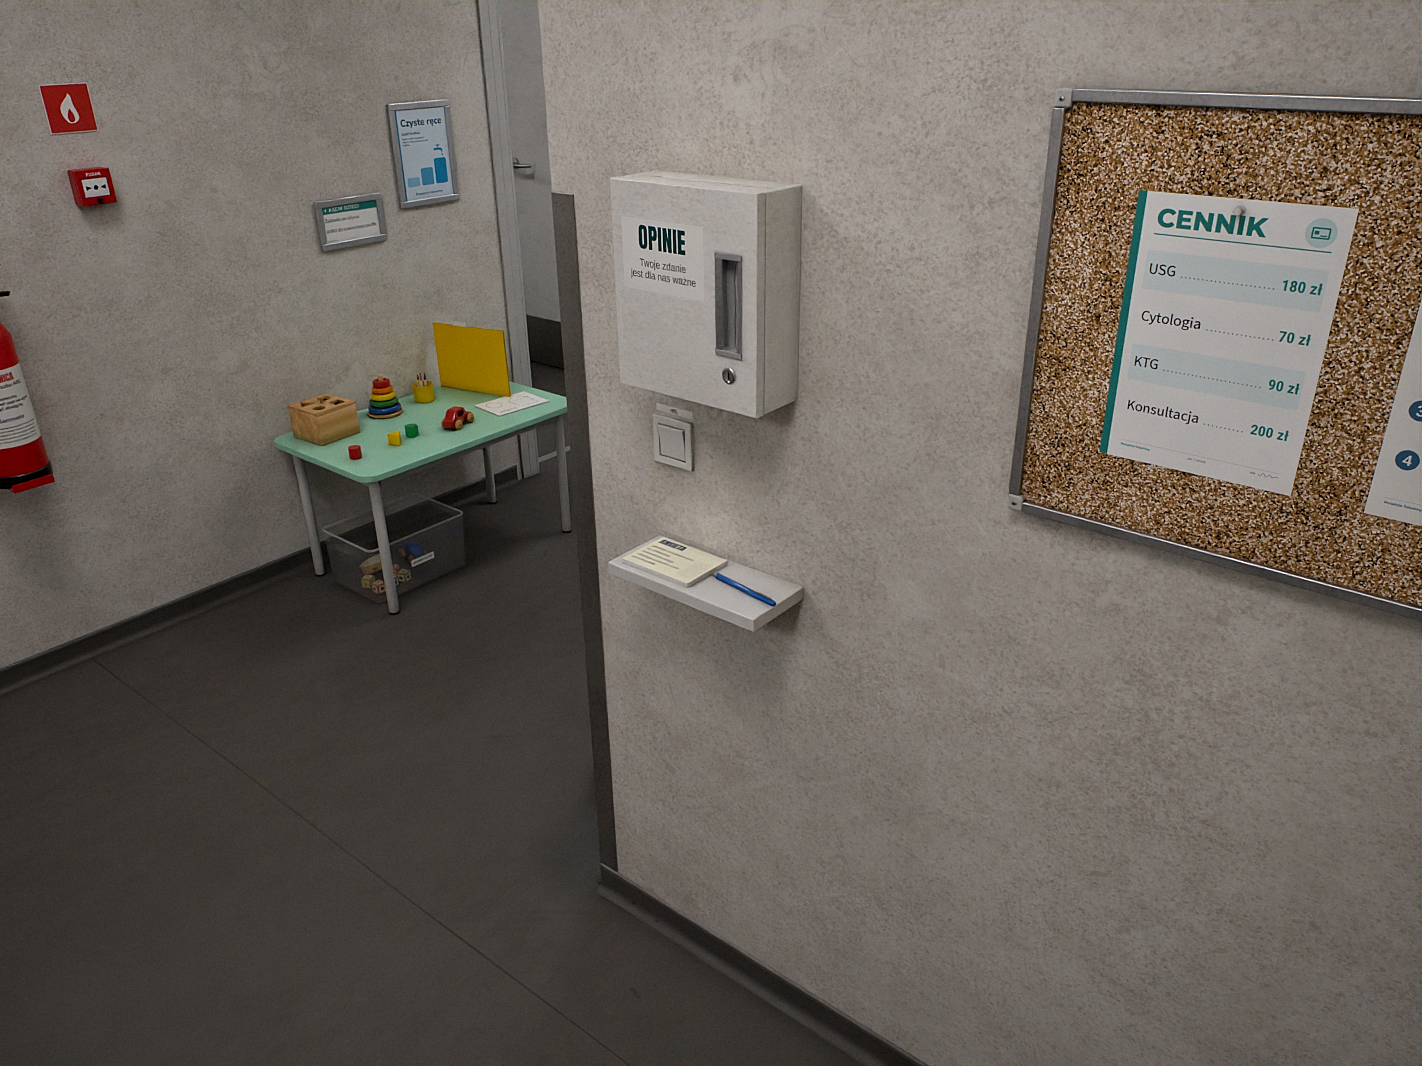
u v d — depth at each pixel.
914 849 1.725
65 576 3.146
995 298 1.317
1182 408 1.206
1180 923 1.453
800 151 1.421
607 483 1.900
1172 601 1.304
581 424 1.888
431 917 2.298
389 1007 2.092
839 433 1.538
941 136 1.291
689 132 1.526
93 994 2.129
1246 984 1.420
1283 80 1.049
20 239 2.830
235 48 3.122
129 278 3.065
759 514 1.692
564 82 1.644
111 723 2.946
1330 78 1.025
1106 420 1.267
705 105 1.493
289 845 2.504
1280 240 1.087
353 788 2.685
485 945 2.228
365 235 3.596
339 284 3.578
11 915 2.320
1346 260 1.056
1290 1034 1.404
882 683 1.648
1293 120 1.045
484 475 4.291
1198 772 1.360
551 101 1.675
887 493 1.520
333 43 3.344
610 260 1.710
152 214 3.067
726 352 1.486
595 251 1.725
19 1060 1.996
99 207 2.956
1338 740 1.234
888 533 1.543
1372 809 1.236
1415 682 1.160
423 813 2.598
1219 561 1.233
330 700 3.031
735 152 1.488
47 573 3.105
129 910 2.328
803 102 1.394
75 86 2.832
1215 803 1.359
